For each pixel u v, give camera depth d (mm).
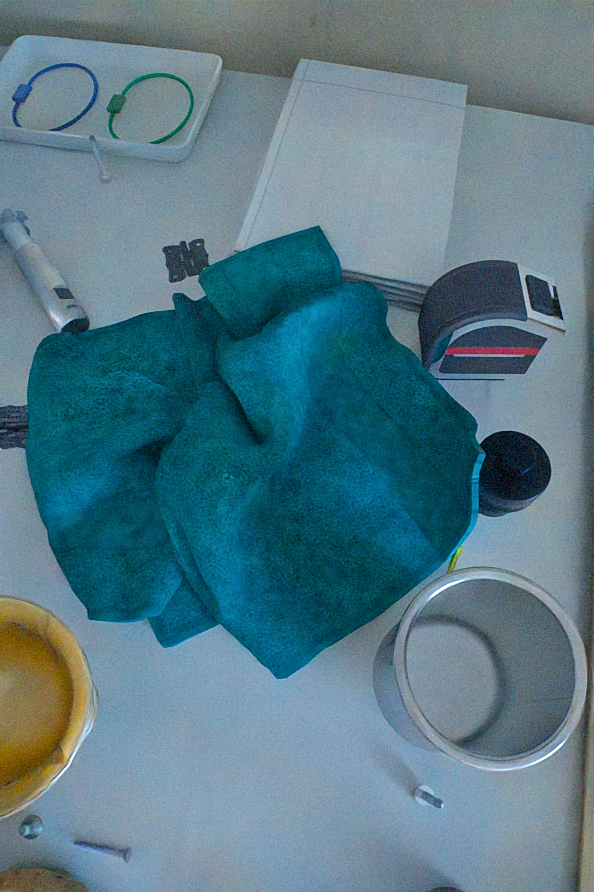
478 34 517
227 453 325
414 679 342
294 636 347
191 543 334
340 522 371
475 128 531
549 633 272
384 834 318
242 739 337
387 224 445
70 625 361
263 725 340
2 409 417
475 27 512
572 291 460
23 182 504
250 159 514
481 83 557
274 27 549
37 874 292
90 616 345
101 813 322
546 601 262
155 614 342
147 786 327
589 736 326
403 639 255
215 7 542
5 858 312
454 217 488
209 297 418
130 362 429
